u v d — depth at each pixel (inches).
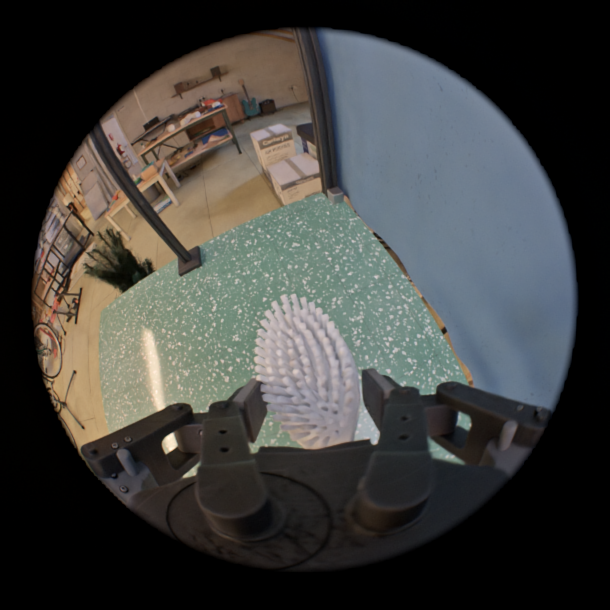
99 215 110.47
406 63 3.81
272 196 68.59
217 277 16.73
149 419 2.22
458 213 7.39
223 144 104.49
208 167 91.01
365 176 13.10
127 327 16.23
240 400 3.33
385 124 8.39
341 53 5.91
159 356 14.42
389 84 5.86
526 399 5.16
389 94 6.46
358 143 11.55
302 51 6.52
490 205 5.44
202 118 65.90
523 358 5.80
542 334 4.44
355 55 5.27
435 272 11.08
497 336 7.35
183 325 15.29
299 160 62.06
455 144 5.39
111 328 16.61
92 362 51.49
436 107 4.91
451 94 3.56
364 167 12.57
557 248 2.78
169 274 17.96
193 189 82.63
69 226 102.79
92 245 83.76
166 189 68.96
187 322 15.35
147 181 60.84
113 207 59.92
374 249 15.68
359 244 16.07
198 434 2.63
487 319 7.93
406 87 5.28
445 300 11.32
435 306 12.61
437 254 10.22
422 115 5.99
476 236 6.99
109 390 13.54
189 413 2.72
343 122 12.00
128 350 15.11
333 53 6.50
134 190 9.97
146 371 13.99
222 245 18.25
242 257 17.21
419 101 5.45
